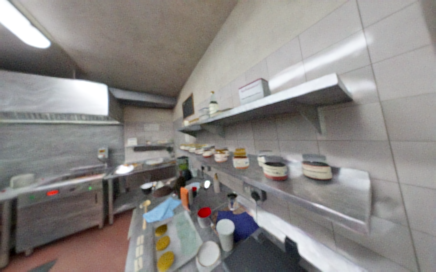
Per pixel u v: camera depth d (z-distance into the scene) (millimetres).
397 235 291
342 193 264
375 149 313
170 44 1033
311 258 417
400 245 288
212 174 1142
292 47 476
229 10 779
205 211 655
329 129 391
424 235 262
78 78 1486
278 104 328
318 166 327
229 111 459
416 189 267
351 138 349
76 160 1833
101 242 1243
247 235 522
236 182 828
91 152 1939
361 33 324
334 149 382
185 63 1313
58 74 1375
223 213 675
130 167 1902
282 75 516
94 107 1262
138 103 2114
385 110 297
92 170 1807
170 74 1522
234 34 773
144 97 1998
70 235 1363
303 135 457
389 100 292
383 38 295
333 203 231
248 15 664
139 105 2241
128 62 1238
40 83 1073
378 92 305
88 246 1204
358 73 332
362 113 329
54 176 1691
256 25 621
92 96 1264
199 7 750
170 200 837
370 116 318
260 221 604
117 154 2127
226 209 714
